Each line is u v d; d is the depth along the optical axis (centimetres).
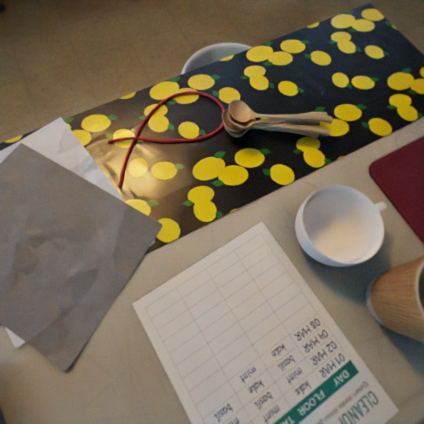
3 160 42.3
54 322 34.5
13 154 42.7
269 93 47.8
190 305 35.4
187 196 40.8
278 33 157.3
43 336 33.9
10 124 133.1
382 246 38.6
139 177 41.8
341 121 45.9
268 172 42.4
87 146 43.6
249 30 157.8
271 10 164.0
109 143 43.9
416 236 39.2
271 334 34.3
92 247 37.7
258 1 166.7
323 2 167.1
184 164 42.7
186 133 44.7
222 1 166.3
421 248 38.5
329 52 51.4
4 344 33.7
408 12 164.8
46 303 35.1
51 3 163.8
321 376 32.7
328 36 52.9
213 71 49.5
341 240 37.9
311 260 37.8
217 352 33.5
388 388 32.5
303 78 49.1
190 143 44.0
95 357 33.3
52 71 145.2
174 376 32.6
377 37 53.0
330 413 31.4
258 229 39.1
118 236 38.4
